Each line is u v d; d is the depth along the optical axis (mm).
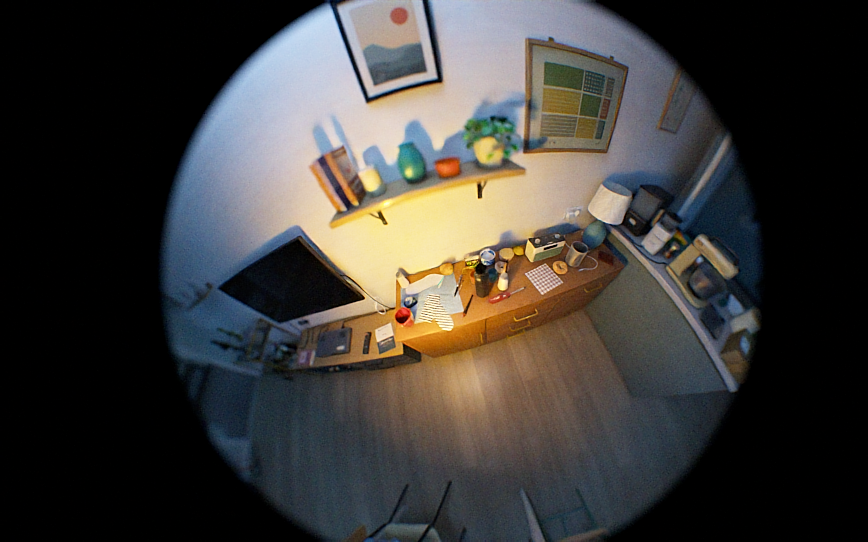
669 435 570
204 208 293
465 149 560
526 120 484
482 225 886
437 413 1147
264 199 430
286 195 465
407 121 434
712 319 392
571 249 838
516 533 459
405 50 251
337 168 372
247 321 945
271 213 484
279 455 781
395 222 742
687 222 1598
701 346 410
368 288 1057
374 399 1246
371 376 1386
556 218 961
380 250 844
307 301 842
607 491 504
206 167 214
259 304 723
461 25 221
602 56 262
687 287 531
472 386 1258
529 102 428
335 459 867
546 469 750
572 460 745
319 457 856
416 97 380
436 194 687
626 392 936
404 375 1376
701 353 405
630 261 871
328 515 500
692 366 447
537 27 223
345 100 321
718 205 1059
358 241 760
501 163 500
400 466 873
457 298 883
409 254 921
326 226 640
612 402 929
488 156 442
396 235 800
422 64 295
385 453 941
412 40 231
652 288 729
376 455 926
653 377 715
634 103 402
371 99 337
